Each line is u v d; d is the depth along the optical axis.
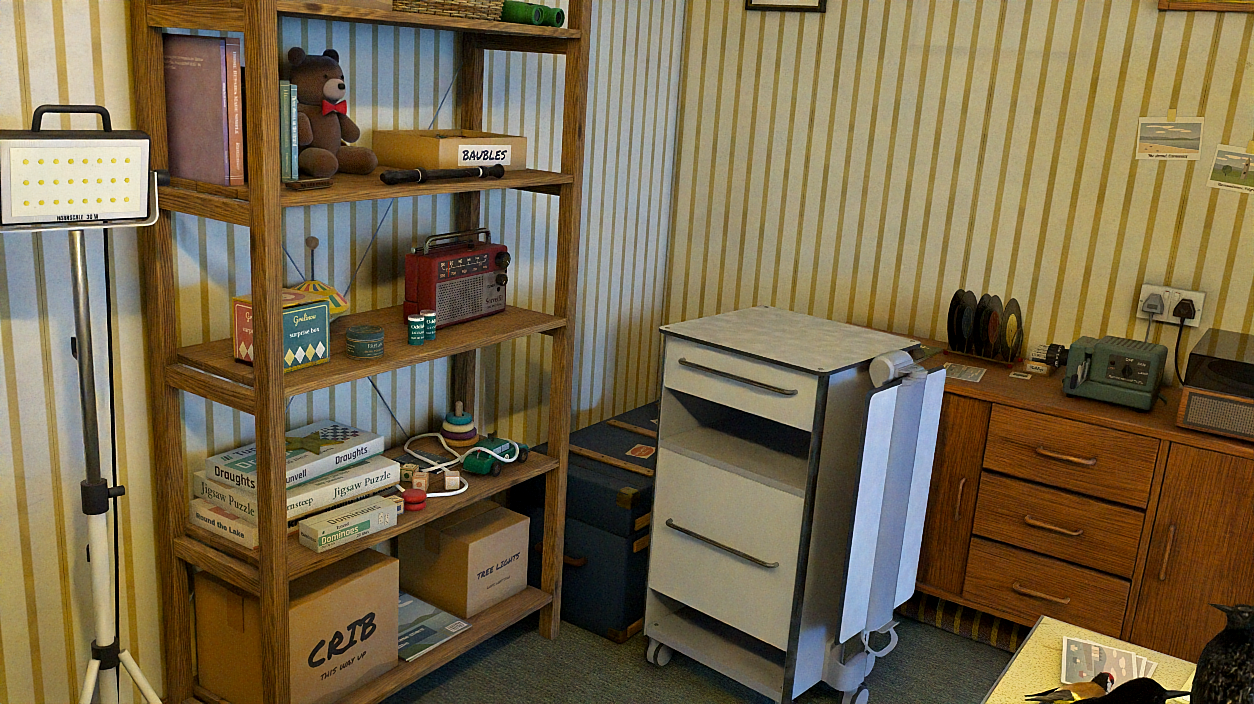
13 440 1.924
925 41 3.017
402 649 2.463
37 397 1.945
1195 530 2.434
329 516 2.160
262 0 1.730
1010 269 3.000
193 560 2.142
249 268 2.263
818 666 2.516
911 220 3.133
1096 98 2.798
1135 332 2.847
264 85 1.764
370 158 2.195
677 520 2.560
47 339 1.938
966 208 3.037
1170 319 2.761
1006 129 2.938
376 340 2.132
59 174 1.585
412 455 2.627
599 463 2.896
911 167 3.104
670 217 3.594
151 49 1.925
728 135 3.417
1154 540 2.488
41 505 1.991
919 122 3.068
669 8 3.348
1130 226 2.807
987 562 2.721
